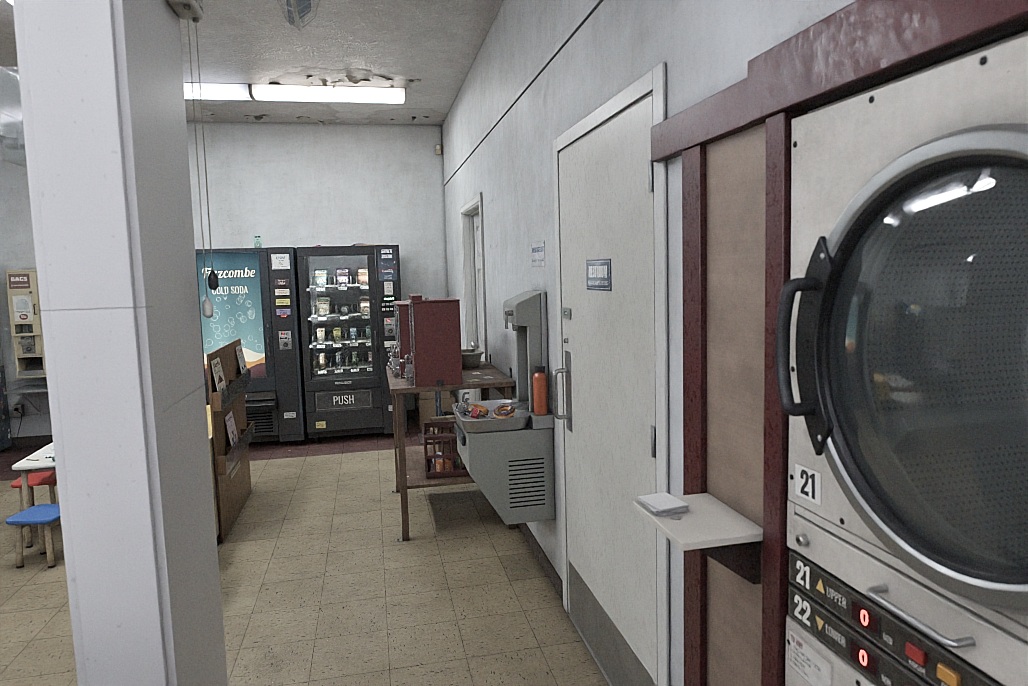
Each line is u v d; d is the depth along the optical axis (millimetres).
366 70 4994
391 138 6829
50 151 1097
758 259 1400
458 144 5795
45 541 3617
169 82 1388
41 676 2619
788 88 1224
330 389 6097
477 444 3060
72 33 1089
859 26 1042
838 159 1136
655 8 1849
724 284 1539
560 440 2975
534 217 3298
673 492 1888
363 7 3810
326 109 6133
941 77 924
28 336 6019
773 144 1295
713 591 1659
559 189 2816
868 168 1069
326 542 3883
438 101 5967
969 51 932
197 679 1376
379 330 6145
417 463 4320
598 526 2523
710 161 1574
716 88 1554
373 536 3954
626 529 2236
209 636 1488
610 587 2422
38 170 1095
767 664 1400
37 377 6325
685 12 1681
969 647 918
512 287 3886
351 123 6733
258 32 4147
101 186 1117
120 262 1134
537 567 3481
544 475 3142
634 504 1611
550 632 2851
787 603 1355
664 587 1944
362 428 6194
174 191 1389
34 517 3617
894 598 1052
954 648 943
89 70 1099
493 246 4411
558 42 2727
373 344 6145
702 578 1689
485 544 3793
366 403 6187
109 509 1164
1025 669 837
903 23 957
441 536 3926
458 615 3015
